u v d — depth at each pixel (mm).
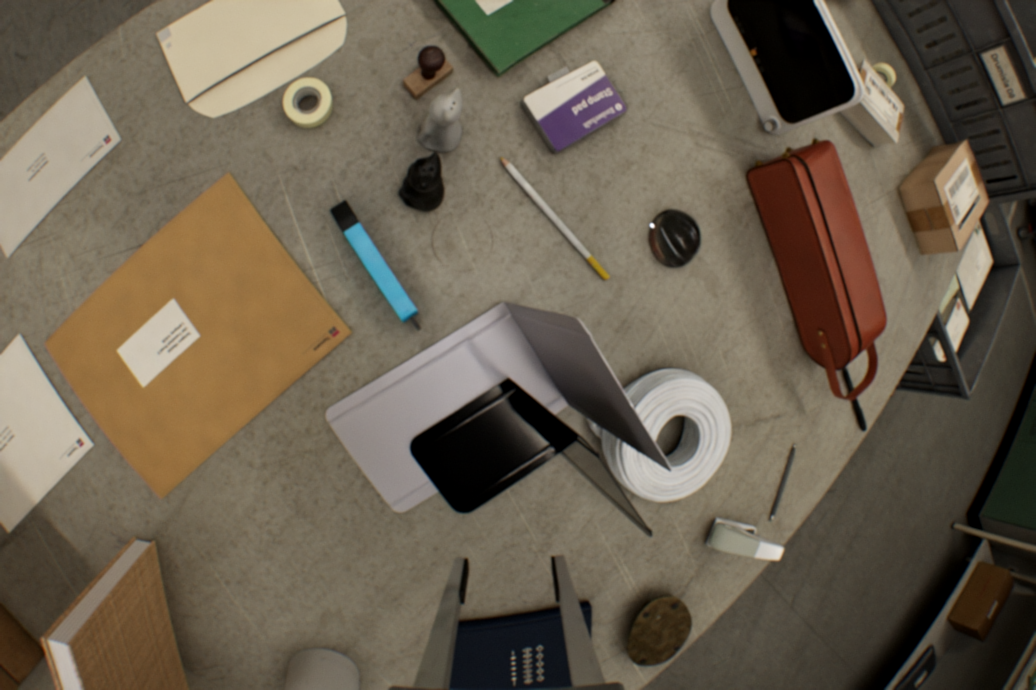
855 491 1695
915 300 824
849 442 715
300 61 515
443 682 128
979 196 826
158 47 454
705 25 727
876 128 786
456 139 536
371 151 532
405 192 494
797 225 637
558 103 599
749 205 700
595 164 624
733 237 681
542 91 594
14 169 365
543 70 619
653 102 669
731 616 1415
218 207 461
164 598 346
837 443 704
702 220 667
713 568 594
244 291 457
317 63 522
